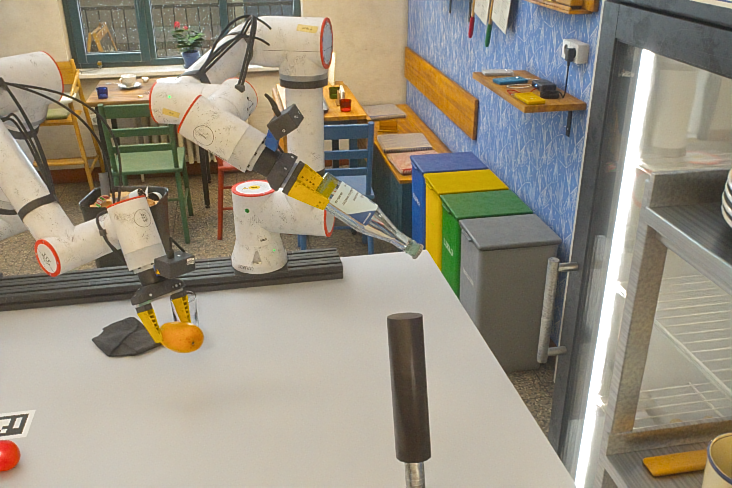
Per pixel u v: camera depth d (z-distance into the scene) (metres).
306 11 5.013
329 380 1.537
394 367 0.503
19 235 4.384
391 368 0.507
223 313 1.791
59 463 1.312
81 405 1.464
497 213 3.065
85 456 1.328
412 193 3.837
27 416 1.432
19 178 1.439
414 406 0.501
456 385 1.519
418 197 3.710
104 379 1.544
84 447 1.350
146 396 1.490
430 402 1.467
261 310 1.803
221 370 1.572
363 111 4.083
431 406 1.456
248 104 1.360
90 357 1.619
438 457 1.321
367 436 1.374
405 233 4.043
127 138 5.154
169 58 5.117
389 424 1.406
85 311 1.803
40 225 1.429
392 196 4.192
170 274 1.391
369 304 1.828
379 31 5.162
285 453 1.333
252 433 1.384
